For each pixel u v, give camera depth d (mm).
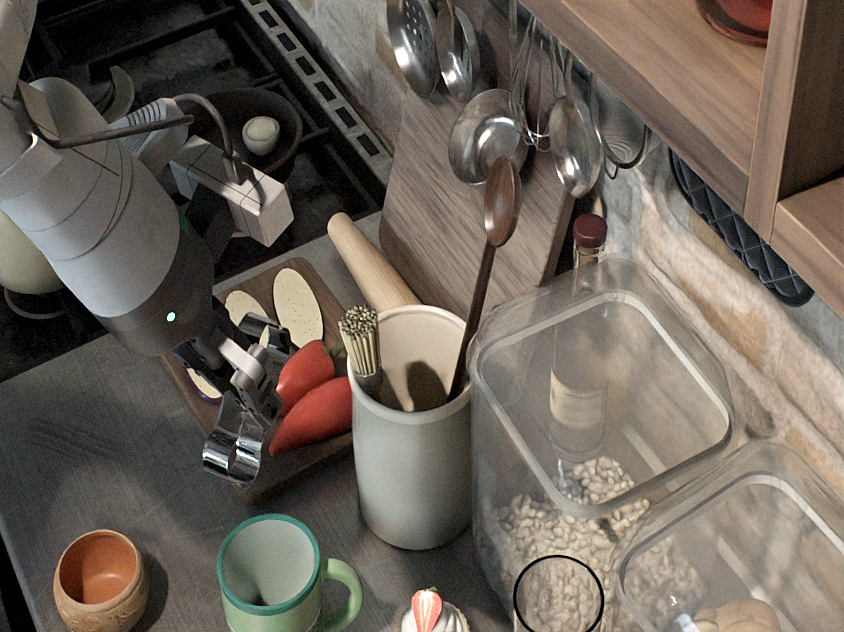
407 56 1454
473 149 1345
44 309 1579
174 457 1373
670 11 658
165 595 1261
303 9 1875
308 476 1349
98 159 733
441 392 1326
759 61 629
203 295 822
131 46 1867
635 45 639
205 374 866
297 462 1343
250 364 836
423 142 1475
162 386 1439
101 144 736
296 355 1378
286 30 1875
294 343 1444
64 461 1372
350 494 1337
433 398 1334
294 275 1514
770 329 1131
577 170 1208
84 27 1983
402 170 1515
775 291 980
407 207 1513
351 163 1721
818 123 551
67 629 1237
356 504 1329
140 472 1361
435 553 1287
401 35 1453
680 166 1041
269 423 924
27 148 680
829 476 1108
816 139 556
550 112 1190
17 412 1418
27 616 1669
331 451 1353
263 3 1923
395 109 1695
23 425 1406
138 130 722
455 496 1262
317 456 1348
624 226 1296
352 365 1229
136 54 1875
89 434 1396
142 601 1214
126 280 773
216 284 1568
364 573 1274
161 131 817
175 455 1375
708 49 636
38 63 1924
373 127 1795
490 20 1355
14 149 673
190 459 1371
